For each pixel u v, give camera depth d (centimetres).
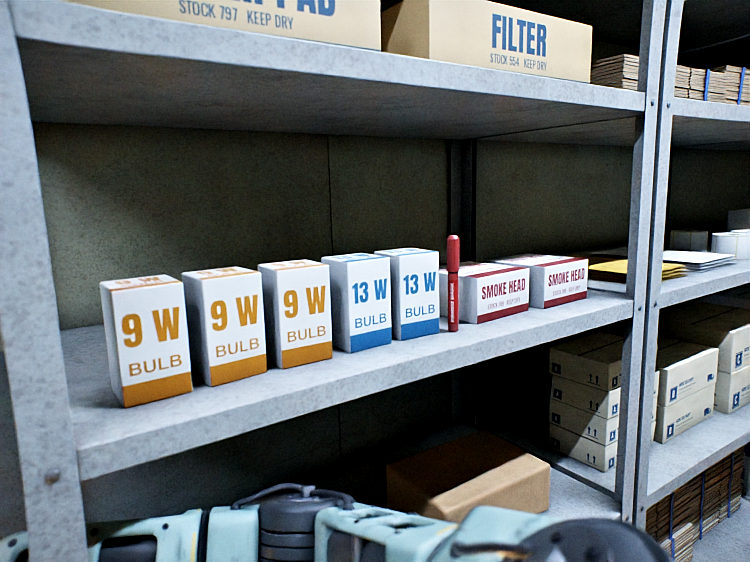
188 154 86.3
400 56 53.8
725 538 145.9
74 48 38.0
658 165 85.3
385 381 58.1
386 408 118.0
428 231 118.6
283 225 97.6
